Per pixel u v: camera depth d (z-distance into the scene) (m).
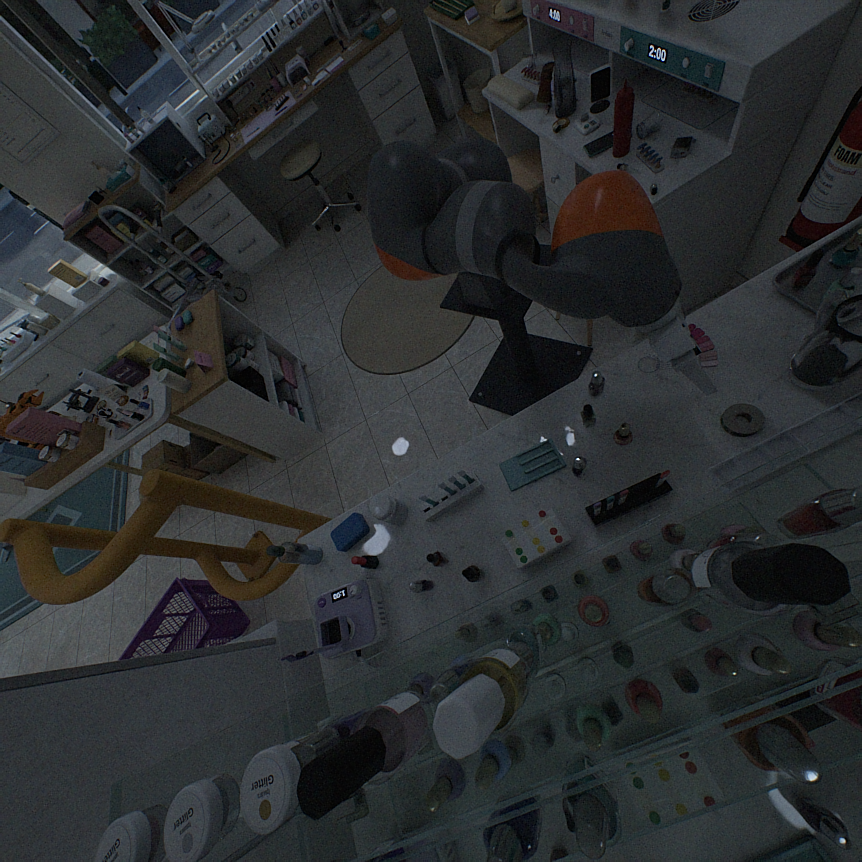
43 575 1.084
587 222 0.446
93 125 2.625
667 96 1.259
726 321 0.769
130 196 2.989
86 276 3.229
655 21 1.093
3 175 2.654
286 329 2.841
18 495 1.853
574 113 1.406
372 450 2.090
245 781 0.193
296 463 2.273
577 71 1.496
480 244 0.551
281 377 2.309
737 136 1.039
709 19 1.038
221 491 1.154
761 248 1.445
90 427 1.762
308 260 3.092
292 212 3.517
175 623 2.051
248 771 0.194
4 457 1.622
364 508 0.932
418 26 2.846
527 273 0.505
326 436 2.263
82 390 2.088
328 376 2.460
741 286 0.784
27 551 1.156
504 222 0.521
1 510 1.866
